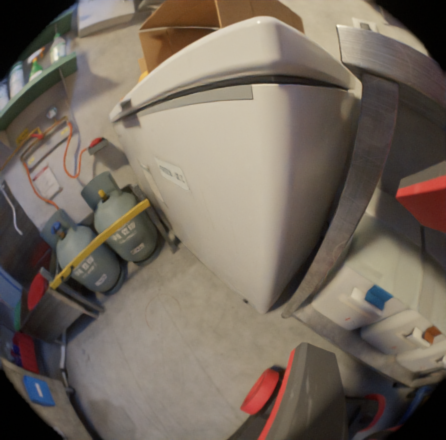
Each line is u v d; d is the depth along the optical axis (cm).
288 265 38.7
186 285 83.0
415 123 19.0
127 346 60.5
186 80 13.7
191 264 91.6
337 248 20.5
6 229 30.6
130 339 63.5
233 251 38.0
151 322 70.1
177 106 18.6
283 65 7.7
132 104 28.1
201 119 17.4
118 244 74.0
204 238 50.7
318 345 50.8
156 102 25.1
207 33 29.3
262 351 55.1
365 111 8.2
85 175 68.9
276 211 19.5
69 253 54.3
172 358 56.8
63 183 59.7
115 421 24.6
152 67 28.4
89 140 61.5
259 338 59.4
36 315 33.9
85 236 63.7
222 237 37.7
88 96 46.9
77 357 50.2
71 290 55.6
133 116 33.1
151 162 45.1
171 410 37.3
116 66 46.8
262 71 8.7
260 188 18.1
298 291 37.5
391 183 40.3
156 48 24.7
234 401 40.5
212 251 53.5
